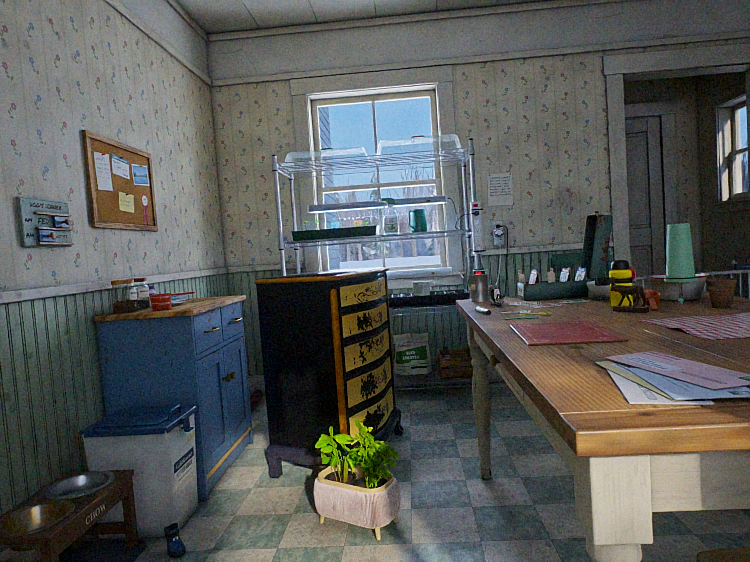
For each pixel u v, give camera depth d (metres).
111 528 1.808
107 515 1.874
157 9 2.900
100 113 2.277
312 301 2.180
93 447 1.852
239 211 3.674
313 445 2.234
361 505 1.754
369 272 2.351
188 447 2.005
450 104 3.526
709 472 0.701
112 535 1.880
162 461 1.842
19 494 1.669
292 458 2.252
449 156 3.269
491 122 3.533
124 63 2.507
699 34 3.421
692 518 1.756
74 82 2.108
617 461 0.690
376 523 1.756
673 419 0.648
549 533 1.726
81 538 1.838
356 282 2.289
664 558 1.553
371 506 1.736
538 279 2.023
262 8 3.289
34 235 1.806
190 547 1.793
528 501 1.947
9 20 1.773
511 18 3.486
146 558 1.744
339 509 1.805
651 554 1.576
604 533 0.697
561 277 2.076
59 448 1.869
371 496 1.749
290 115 3.612
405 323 3.642
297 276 2.260
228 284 3.701
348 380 2.218
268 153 3.637
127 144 2.485
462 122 3.545
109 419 1.952
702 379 0.777
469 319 1.730
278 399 2.286
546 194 3.540
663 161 4.700
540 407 0.806
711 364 0.894
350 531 1.824
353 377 2.250
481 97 3.527
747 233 4.116
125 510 1.795
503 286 3.587
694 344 1.057
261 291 2.276
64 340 1.932
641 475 0.689
